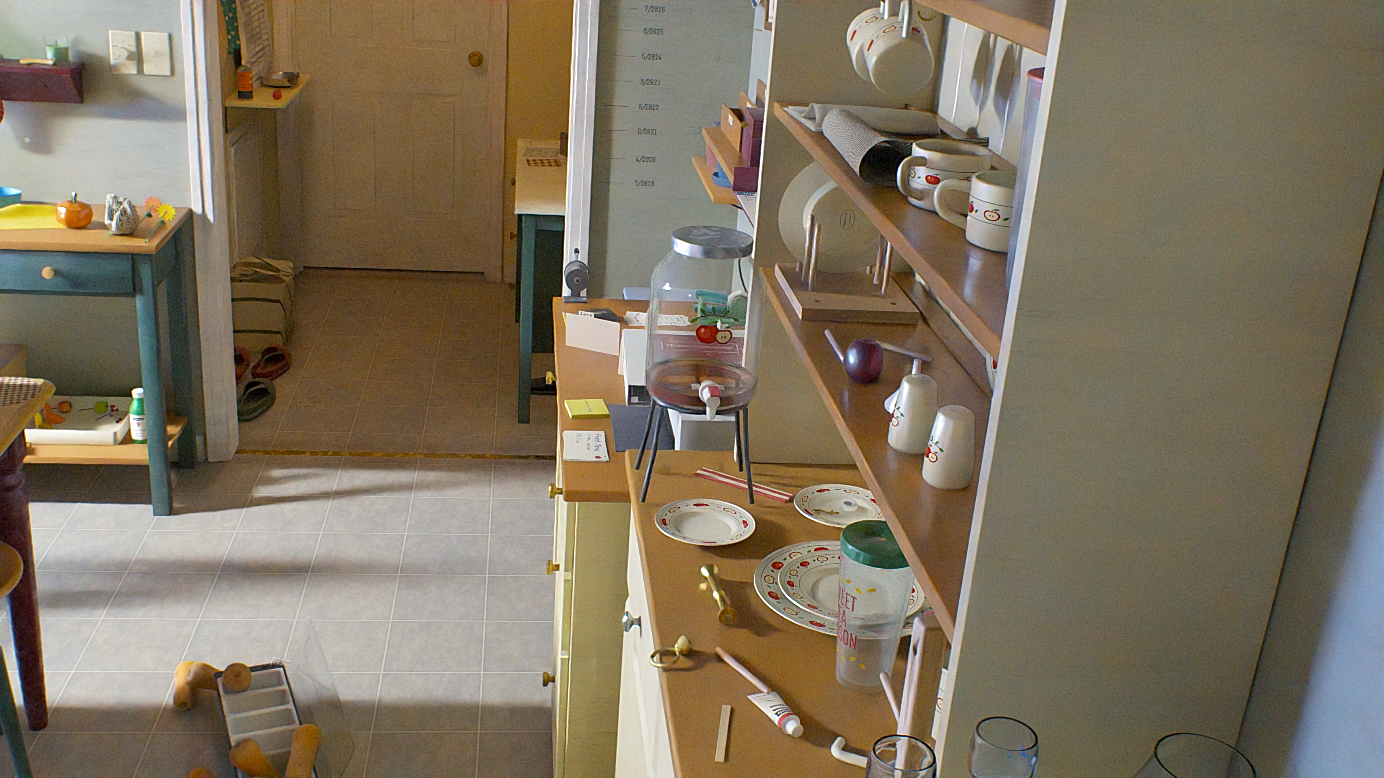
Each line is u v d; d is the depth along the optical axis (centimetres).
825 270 208.7
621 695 238.0
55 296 388.6
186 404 397.3
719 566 194.7
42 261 346.1
